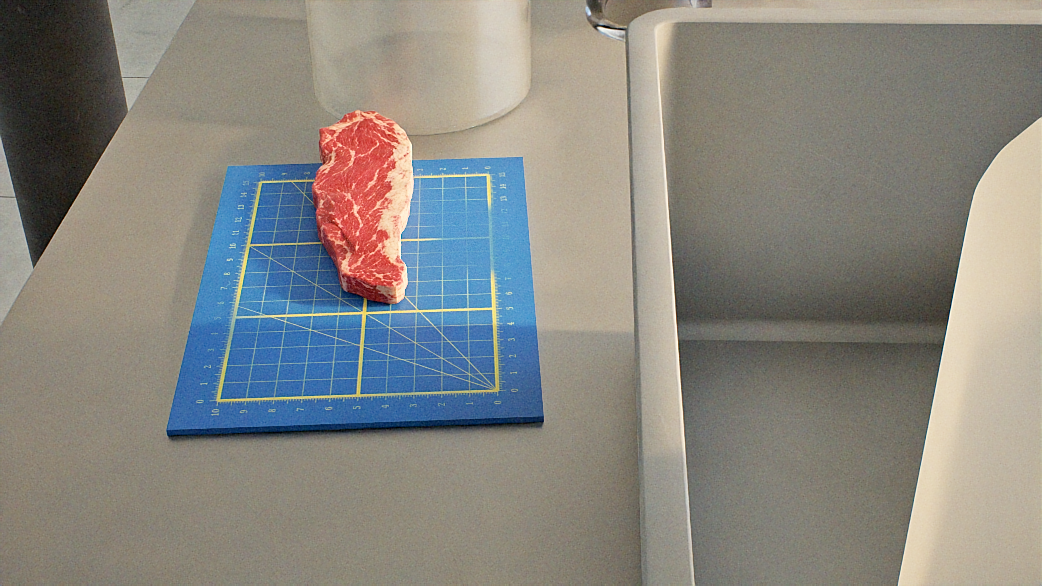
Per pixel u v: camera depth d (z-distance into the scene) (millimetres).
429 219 629
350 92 729
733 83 504
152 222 636
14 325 577
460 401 531
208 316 575
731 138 516
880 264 543
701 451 507
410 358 552
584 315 578
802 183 525
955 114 508
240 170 663
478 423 525
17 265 2138
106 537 483
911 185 524
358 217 610
